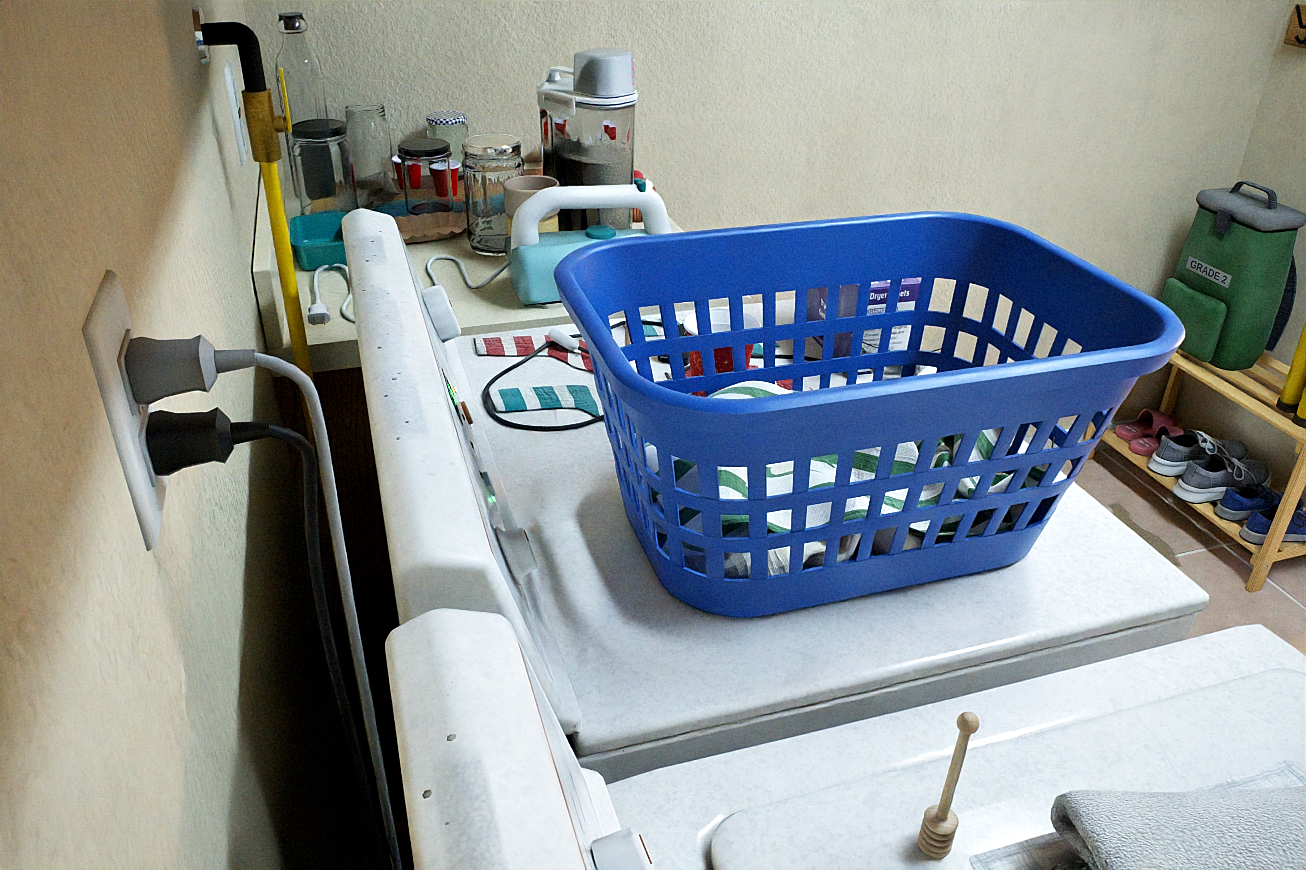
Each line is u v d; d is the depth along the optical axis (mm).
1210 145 2411
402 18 1742
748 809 630
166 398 565
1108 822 551
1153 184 2417
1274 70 2338
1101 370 708
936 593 836
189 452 473
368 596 1454
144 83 630
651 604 819
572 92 1427
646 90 1935
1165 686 745
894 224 962
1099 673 756
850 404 654
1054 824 592
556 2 1805
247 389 968
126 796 373
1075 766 658
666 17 1877
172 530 530
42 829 285
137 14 636
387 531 626
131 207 540
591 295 875
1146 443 2615
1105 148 2322
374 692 1546
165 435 466
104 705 364
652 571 856
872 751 689
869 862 593
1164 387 2783
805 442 683
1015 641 789
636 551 880
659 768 732
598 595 828
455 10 1761
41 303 358
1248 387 2295
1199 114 2355
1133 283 2556
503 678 512
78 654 343
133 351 447
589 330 732
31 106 377
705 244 912
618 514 928
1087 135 2289
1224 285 2303
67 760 316
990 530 819
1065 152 2295
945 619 808
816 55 2002
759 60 1972
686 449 682
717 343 949
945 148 2195
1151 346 720
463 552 599
